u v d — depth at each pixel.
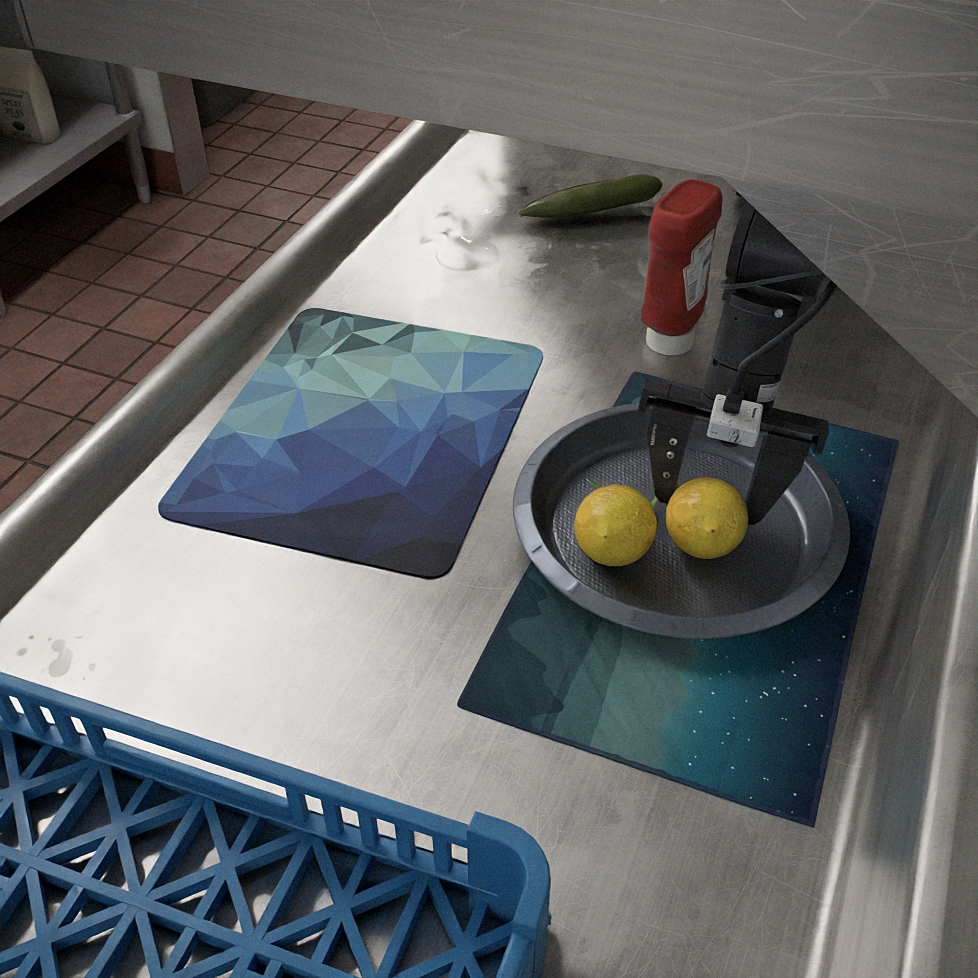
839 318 1.171
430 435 1.033
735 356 0.846
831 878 0.714
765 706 0.812
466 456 1.011
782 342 0.792
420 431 1.037
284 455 1.014
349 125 3.459
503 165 1.423
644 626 0.832
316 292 1.212
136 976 0.672
